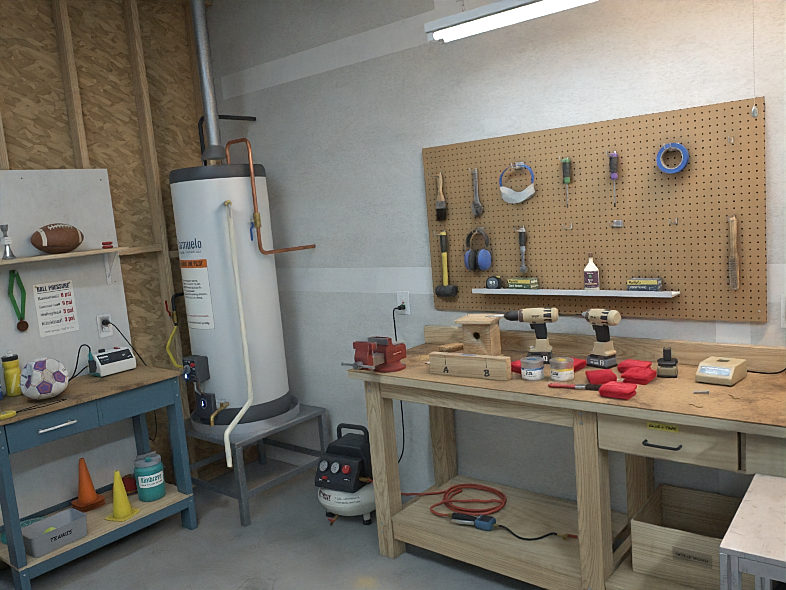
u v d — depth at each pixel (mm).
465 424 3430
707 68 2458
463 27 2505
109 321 3666
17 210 3336
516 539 2777
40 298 3427
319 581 2973
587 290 2761
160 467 3519
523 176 2974
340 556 3172
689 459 2148
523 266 3007
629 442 2269
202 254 3579
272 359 3765
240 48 4084
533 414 2511
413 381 2787
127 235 3887
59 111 3581
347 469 3390
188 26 4131
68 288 3533
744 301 2478
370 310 3731
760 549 1568
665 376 2479
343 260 3805
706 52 2452
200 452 4292
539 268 2995
